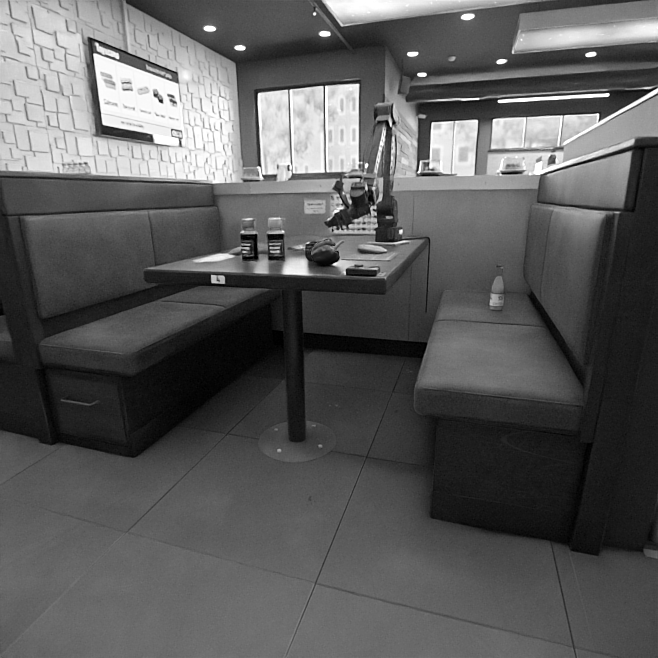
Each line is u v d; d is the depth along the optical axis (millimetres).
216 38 5617
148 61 4745
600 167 1129
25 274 1572
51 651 944
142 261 2111
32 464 1644
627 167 929
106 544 1251
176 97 5245
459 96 7719
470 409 1187
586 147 1665
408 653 935
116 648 952
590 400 1068
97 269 1851
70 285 1728
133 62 4535
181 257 2400
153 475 1571
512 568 1147
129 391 1628
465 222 2333
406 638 969
